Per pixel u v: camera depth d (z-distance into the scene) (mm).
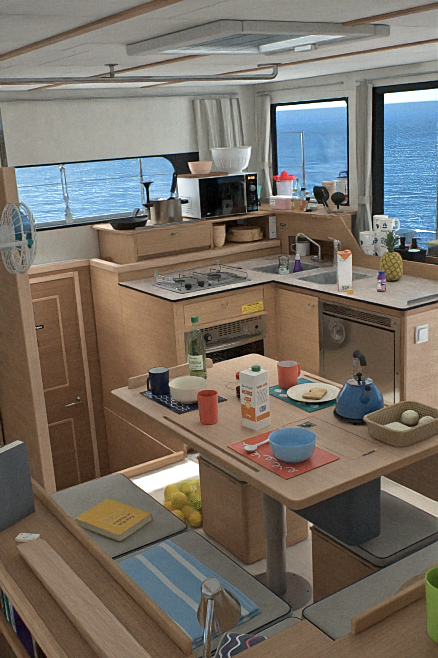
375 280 3978
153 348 4110
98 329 4717
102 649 1195
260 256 4867
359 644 1206
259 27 1992
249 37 2578
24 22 1788
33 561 1454
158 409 2710
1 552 1537
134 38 2222
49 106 4455
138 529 2518
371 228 4500
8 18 1714
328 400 2686
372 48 3003
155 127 4873
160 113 4873
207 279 4229
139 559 2322
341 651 1193
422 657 1169
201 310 3929
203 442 2403
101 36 2131
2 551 1540
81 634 1266
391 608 1269
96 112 4627
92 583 1412
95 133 4650
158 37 2199
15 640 1516
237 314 4067
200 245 4643
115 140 4734
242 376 2458
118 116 4714
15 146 4389
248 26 1973
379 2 1805
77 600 1324
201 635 1952
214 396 2518
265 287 4139
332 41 2374
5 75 3250
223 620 973
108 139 4706
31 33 1984
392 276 3885
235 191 4747
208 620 937
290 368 2794
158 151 4919
